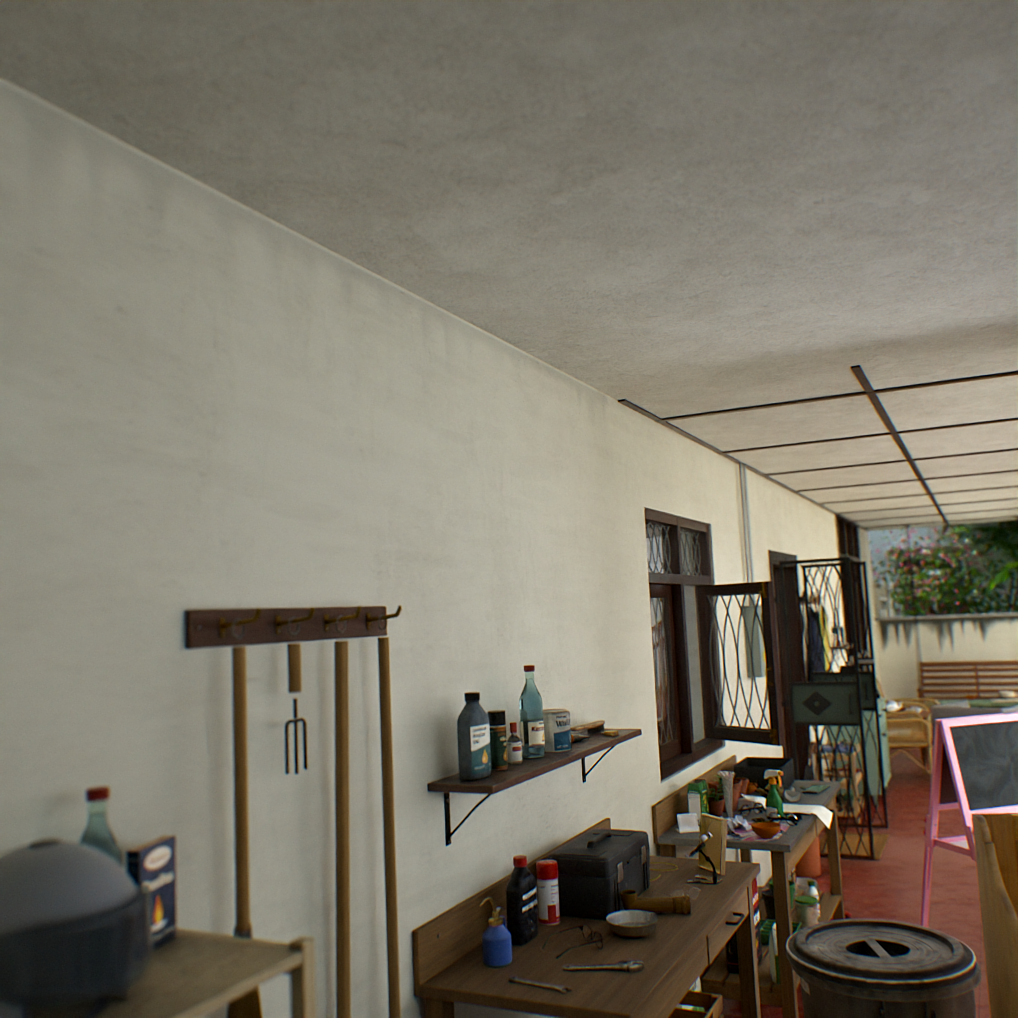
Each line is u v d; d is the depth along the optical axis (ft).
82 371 5.606
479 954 8.714
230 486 6.631
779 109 6.006
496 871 9.545
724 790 14.474
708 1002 11.254
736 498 20.381
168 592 6.046
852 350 11.862
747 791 16.423
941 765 16.512
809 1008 9.365
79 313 5.623
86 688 5.440
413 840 8.272
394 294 8.773
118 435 5.801
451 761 8.954
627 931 8.896
